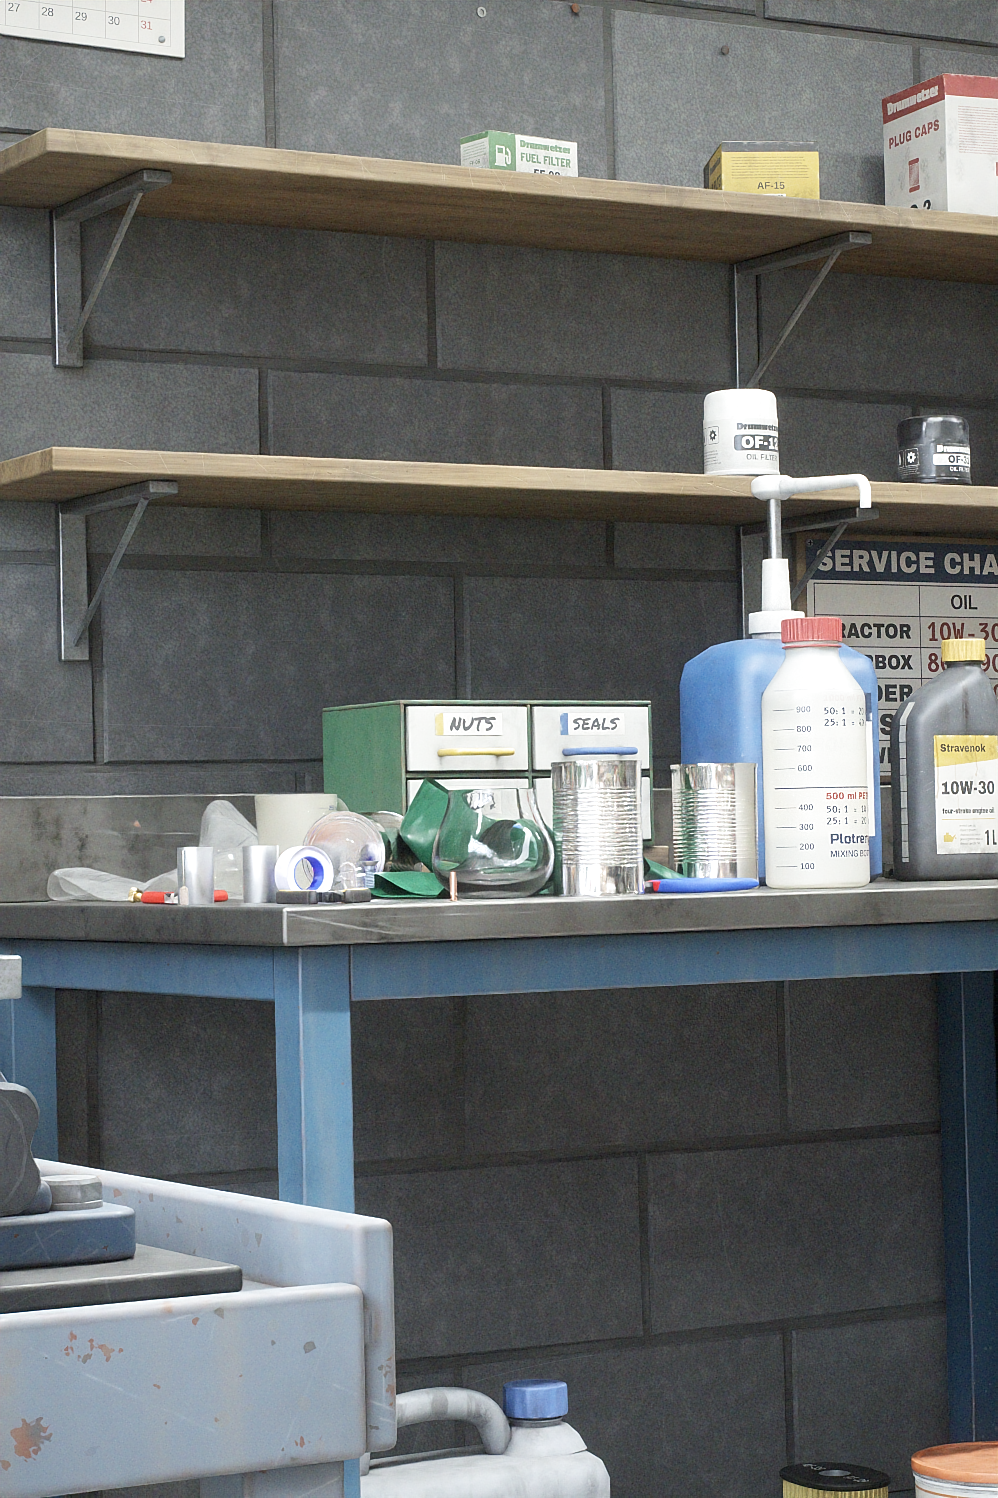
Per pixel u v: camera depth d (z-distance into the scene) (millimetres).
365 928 2620
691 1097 3576
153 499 3222
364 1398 902
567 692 3517
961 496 3467
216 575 3321
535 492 3236
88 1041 3242
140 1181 1036
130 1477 867
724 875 2942
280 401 3362
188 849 2800
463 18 3483
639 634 3564
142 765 3280
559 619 3516
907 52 3767
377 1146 3388
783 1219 3629
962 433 3490
